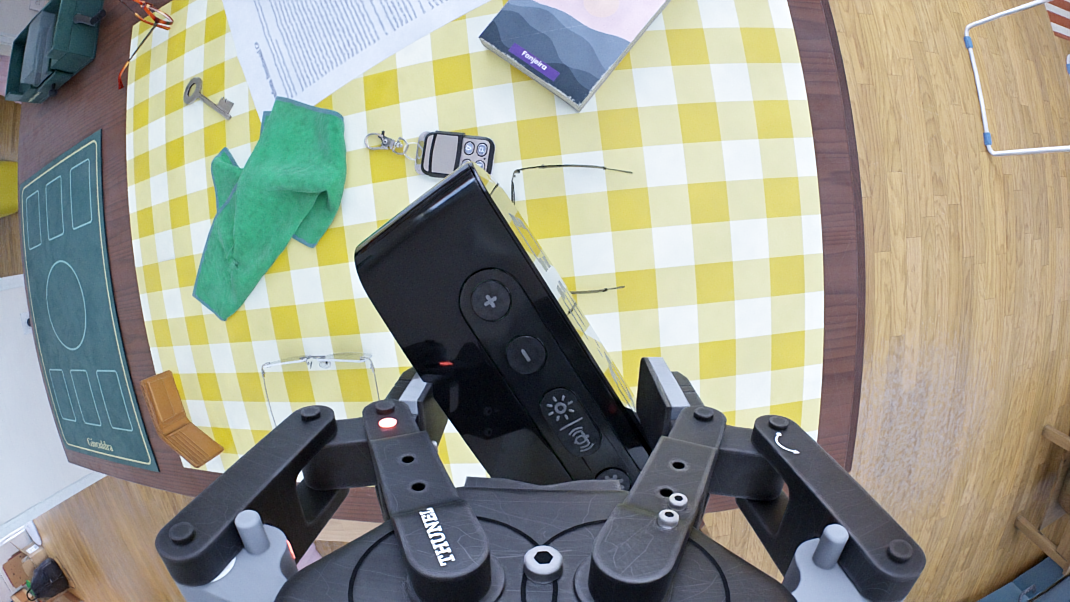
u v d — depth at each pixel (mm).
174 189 440
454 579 54
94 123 447
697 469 80
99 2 411
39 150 473
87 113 447
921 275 1025
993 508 1076
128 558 1641
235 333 454
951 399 1057
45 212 481
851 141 379
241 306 448
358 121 404
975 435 1058
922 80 939
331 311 435
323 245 426
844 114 352
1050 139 864
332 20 391
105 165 453
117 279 473
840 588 59
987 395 1035
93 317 488
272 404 462
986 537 1094
